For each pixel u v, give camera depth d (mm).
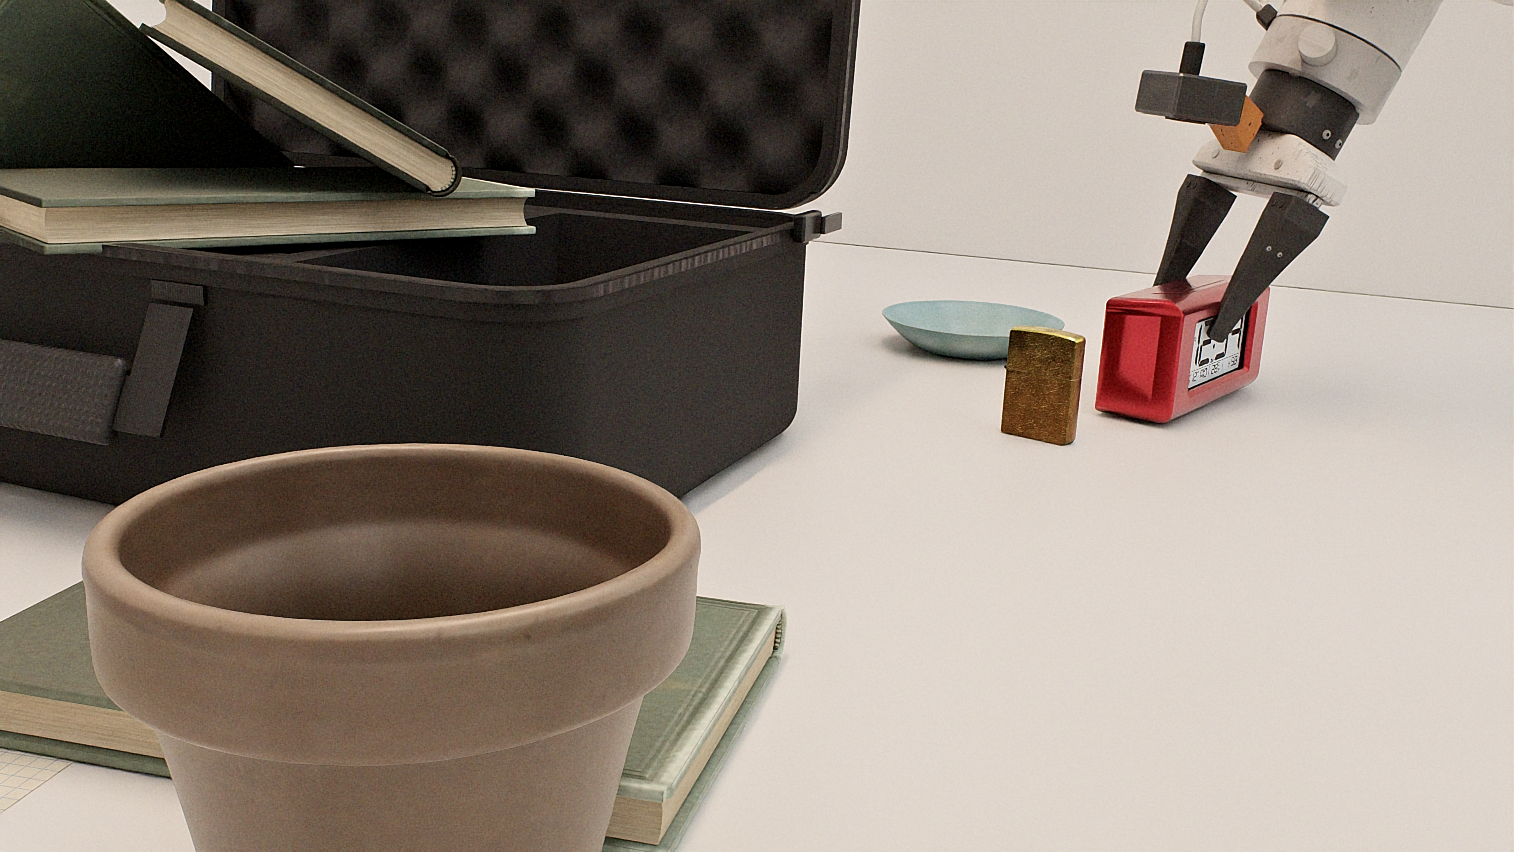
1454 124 1205
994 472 682
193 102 689
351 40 811
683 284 567
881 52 1363
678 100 755
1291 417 814
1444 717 447
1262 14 815
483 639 232
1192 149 1283
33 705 388
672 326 566
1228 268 1295
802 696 440
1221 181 846
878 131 1381
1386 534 618
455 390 491
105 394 520
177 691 234
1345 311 1170
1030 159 1336
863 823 371
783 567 547
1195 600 533
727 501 621
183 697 234
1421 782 405
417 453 330
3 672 385
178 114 687
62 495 589
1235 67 1256
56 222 525
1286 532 615
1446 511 654
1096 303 1152
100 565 249
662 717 378
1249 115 793
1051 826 373
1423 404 860
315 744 231
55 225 525
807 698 439
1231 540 601
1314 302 1206
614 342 521
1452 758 420
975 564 559
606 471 319
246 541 311
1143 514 630
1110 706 443
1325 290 1271
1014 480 670
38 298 554
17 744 385
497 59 781
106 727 384
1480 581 567
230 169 668
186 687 233
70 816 357
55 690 377
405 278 491
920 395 824
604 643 248
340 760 232
